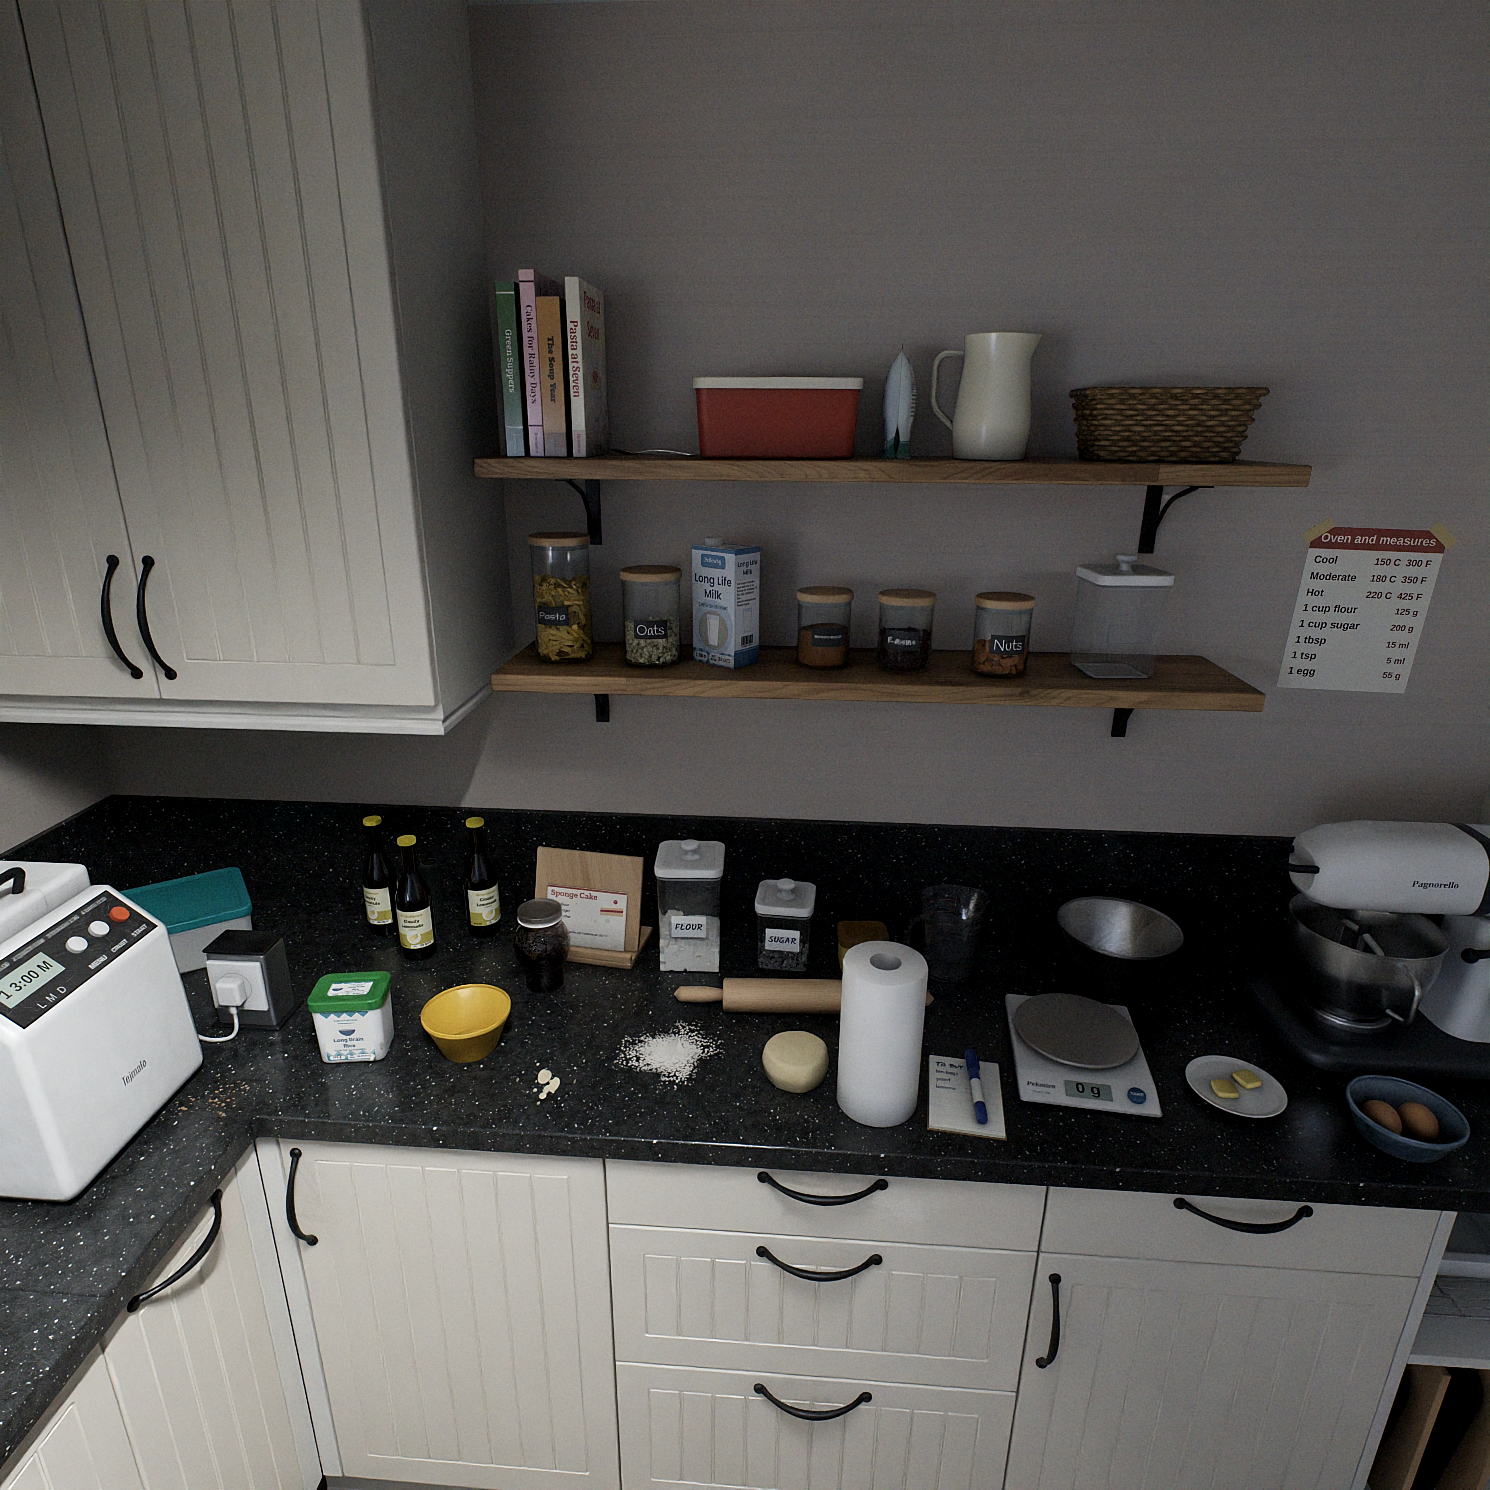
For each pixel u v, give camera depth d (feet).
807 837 5.683
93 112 3.611
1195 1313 4.219
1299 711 5.251
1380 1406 4.326
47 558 4.224
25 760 5.331
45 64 3.569
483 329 4.794
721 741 5.573
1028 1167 3.941
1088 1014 4.733
